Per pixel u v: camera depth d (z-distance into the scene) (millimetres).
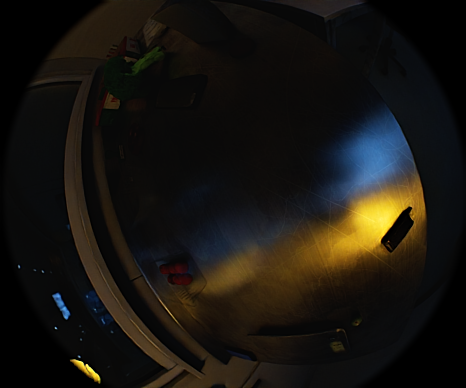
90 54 297
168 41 218
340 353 109
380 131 91
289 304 180
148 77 271
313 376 410
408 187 80
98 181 348
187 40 188
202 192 224
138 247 365
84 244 253
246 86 158
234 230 206
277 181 164
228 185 198
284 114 144
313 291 157
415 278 61
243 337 260
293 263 168
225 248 221
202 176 219
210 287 266
